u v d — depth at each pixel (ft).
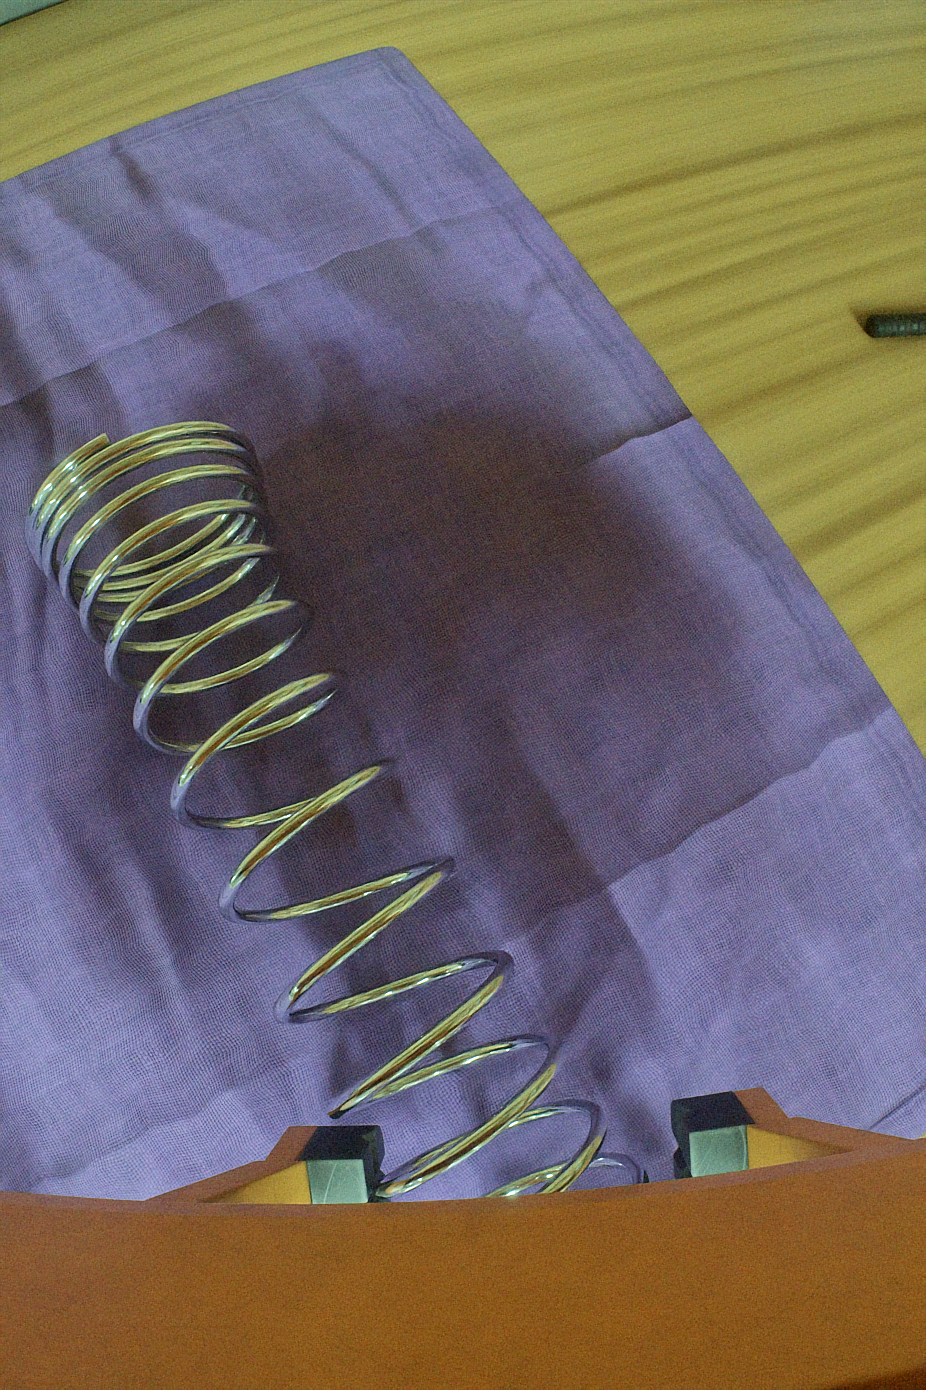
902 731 0.544
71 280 0.615
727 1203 0.239
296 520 0.563
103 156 0.656
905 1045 0.489
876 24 0.780
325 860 0.506
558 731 0.534
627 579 0.564
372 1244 0.238
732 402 0.612
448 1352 0.180
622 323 0.622
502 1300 0.202
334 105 0.680
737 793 0.528
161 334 0.602
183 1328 0.193
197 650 0.403
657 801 0.525
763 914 0.508
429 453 0.581
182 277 0.617
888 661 0.562
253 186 0.648
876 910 0.512
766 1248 0.209
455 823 0.516
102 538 0.555
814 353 0.630
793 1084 0.480
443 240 0.636
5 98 0.683
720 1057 0.484
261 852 0.377
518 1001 0.489
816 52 0.751
